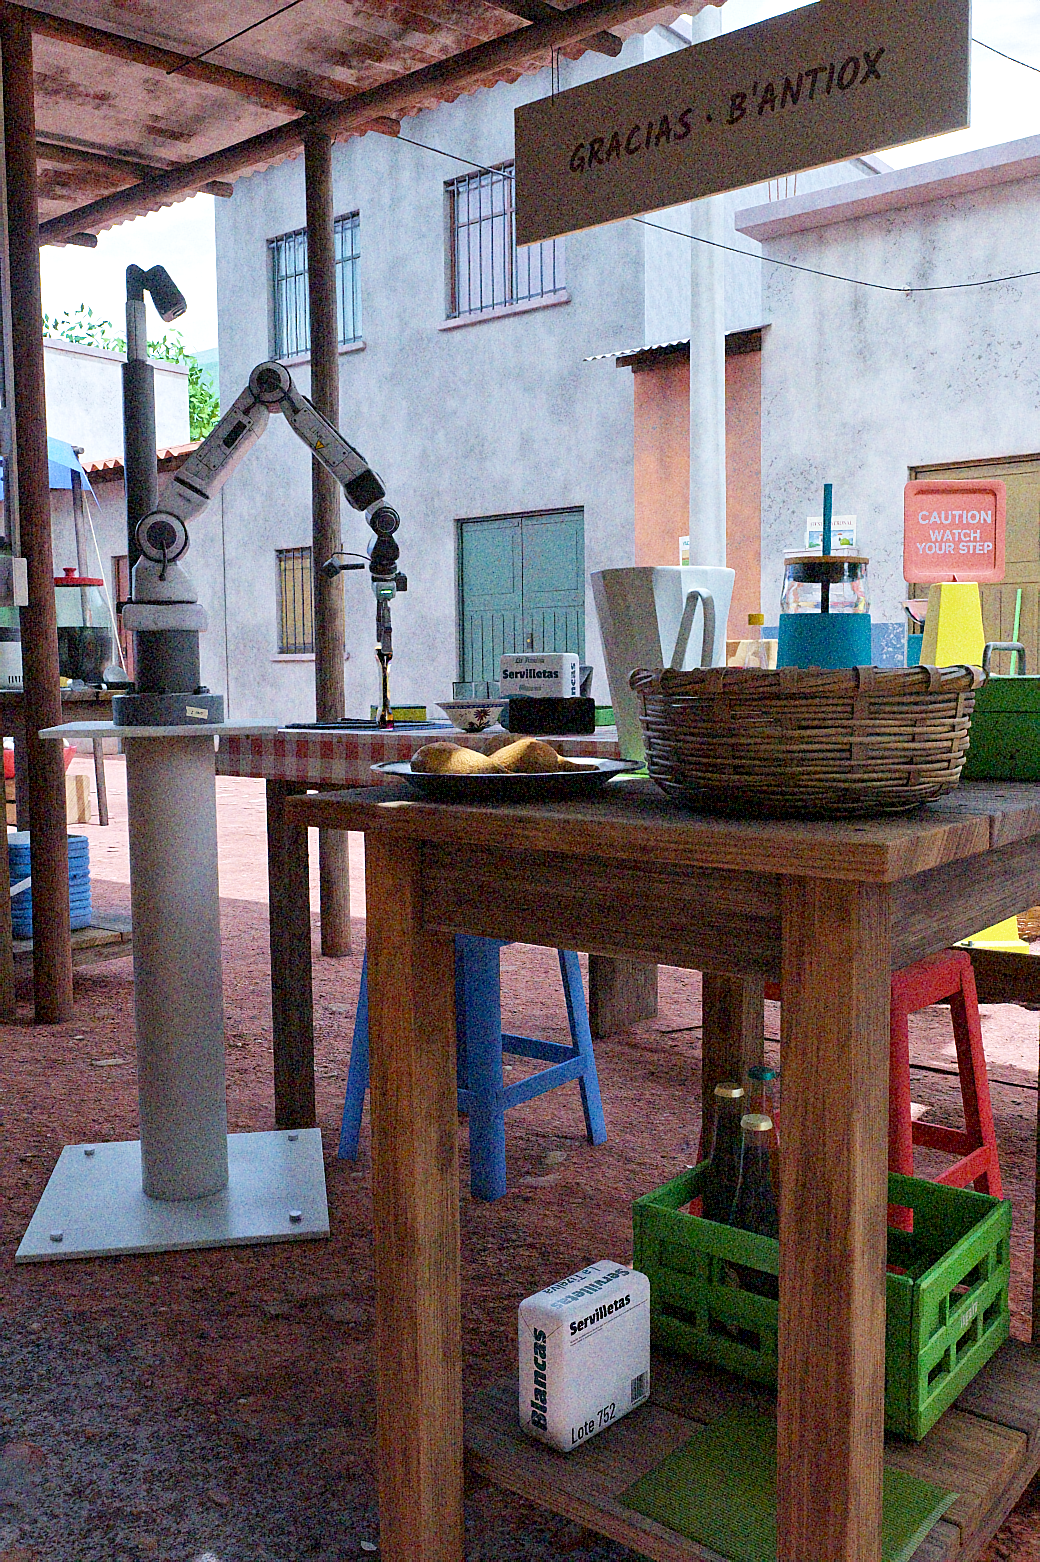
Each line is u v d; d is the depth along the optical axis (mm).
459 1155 2282
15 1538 1279
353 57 3552
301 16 3239
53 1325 1700
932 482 3275
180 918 2031
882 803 859
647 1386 1211
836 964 832
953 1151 1903
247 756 2333
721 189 2928
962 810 916
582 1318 1140
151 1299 1769
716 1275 1256
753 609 8753
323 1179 2147
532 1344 1149
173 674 2018
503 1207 2056
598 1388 1159
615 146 3093
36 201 3051
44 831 3139
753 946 883
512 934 1016
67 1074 2768
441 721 2561
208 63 3415
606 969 3000
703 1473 1109
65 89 3577
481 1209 2053
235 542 12265
